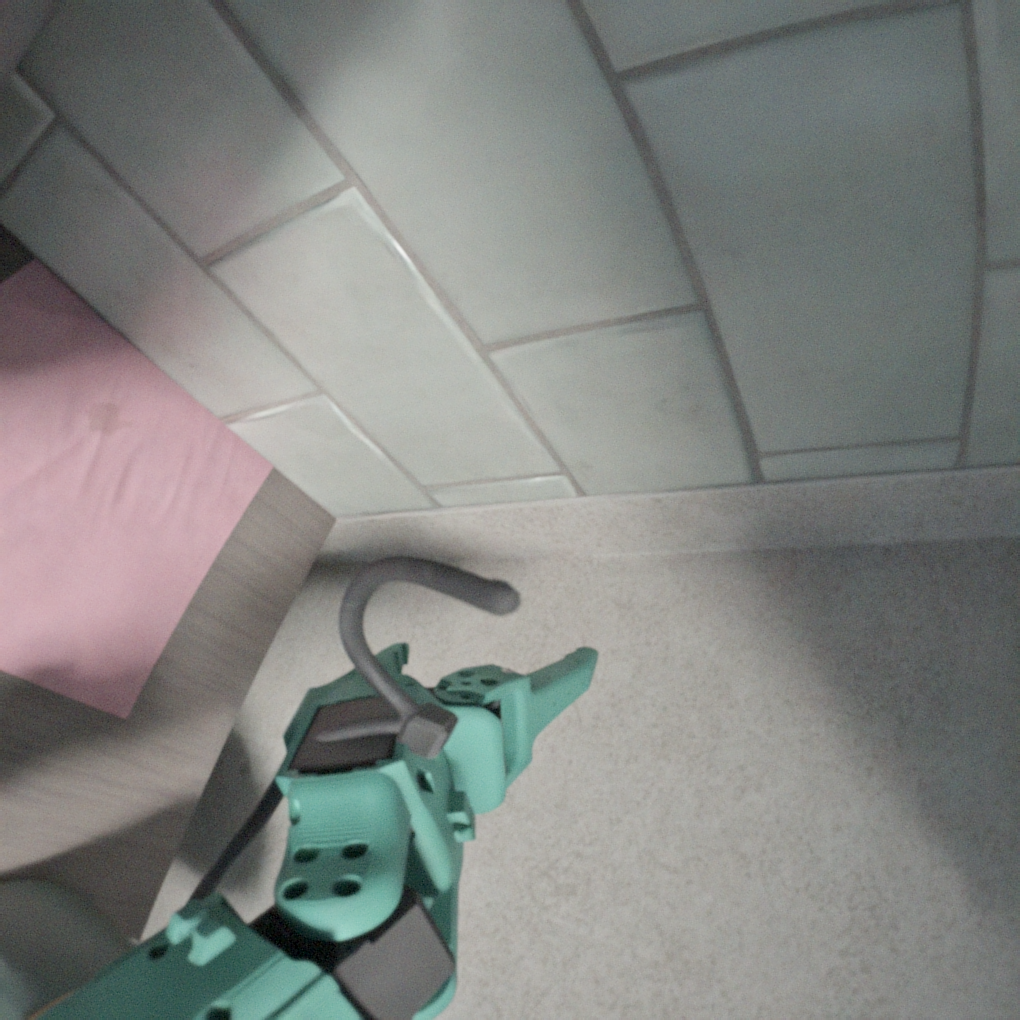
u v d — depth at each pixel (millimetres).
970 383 206
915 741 247
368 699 148
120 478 299
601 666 358
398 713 124
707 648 335
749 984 203
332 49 144
